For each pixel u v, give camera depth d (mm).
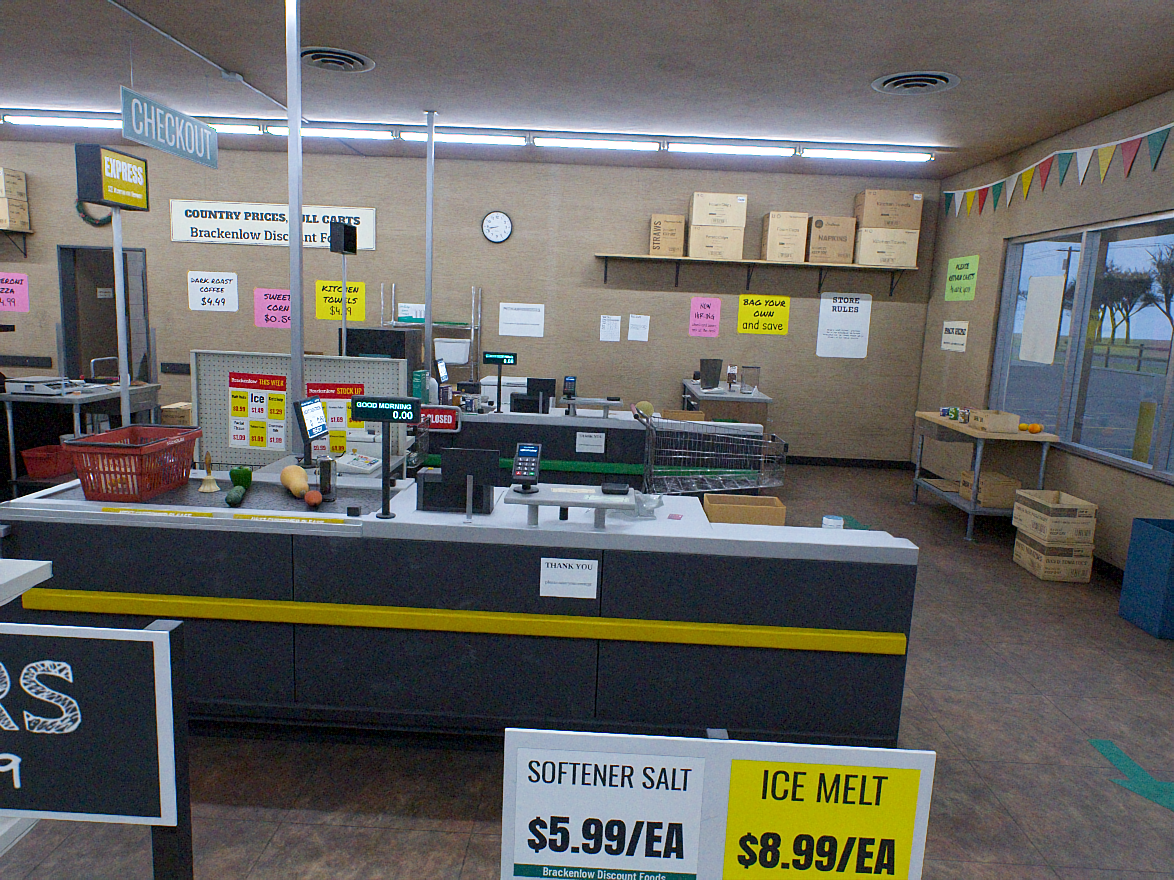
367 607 2913
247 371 4251
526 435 5812
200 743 3040
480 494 3166
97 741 861
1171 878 2531
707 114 6370
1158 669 4100
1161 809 2896
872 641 2868
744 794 915
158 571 2923
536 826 928
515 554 2879
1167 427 5175
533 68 5342
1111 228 5876
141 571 2925
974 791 2955
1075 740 3354
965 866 2544
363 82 5882
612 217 8946
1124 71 4855
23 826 1532
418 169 8916
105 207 9067
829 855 924
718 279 9024
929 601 4948
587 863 934
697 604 2892
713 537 2855
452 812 2697
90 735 860
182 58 5478
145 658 844
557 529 2865
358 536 2883
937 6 3988
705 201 8479
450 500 3173
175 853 885
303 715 2978
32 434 6407
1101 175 5881
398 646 2946
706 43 4691
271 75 5805
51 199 9068
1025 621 4685
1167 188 5176
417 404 2843
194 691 2995
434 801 2752
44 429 6541
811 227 8572
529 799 923
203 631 2956
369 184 8954
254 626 2948
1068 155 6328
